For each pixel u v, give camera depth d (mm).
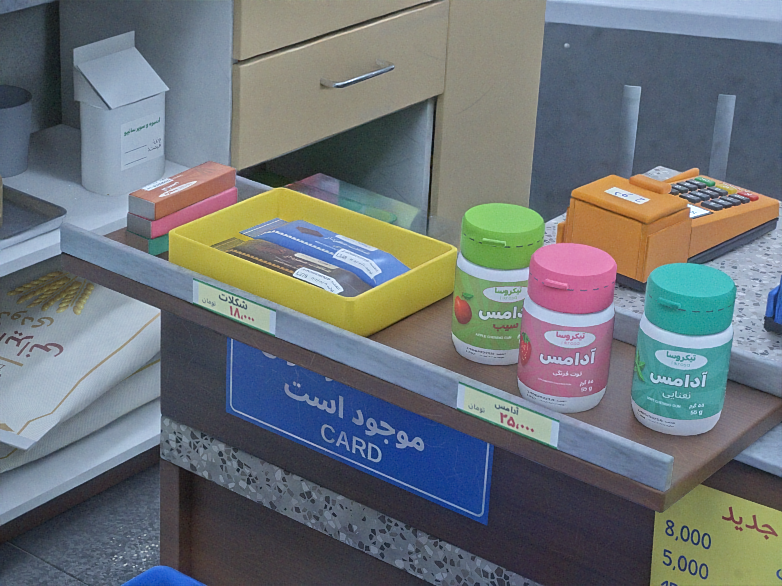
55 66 3029
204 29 2749
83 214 2669
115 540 2749
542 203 2501
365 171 3313
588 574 1044
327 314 1010
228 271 1046
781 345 1371
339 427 1129
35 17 2963
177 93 2823
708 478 975
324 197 3330
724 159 2440
